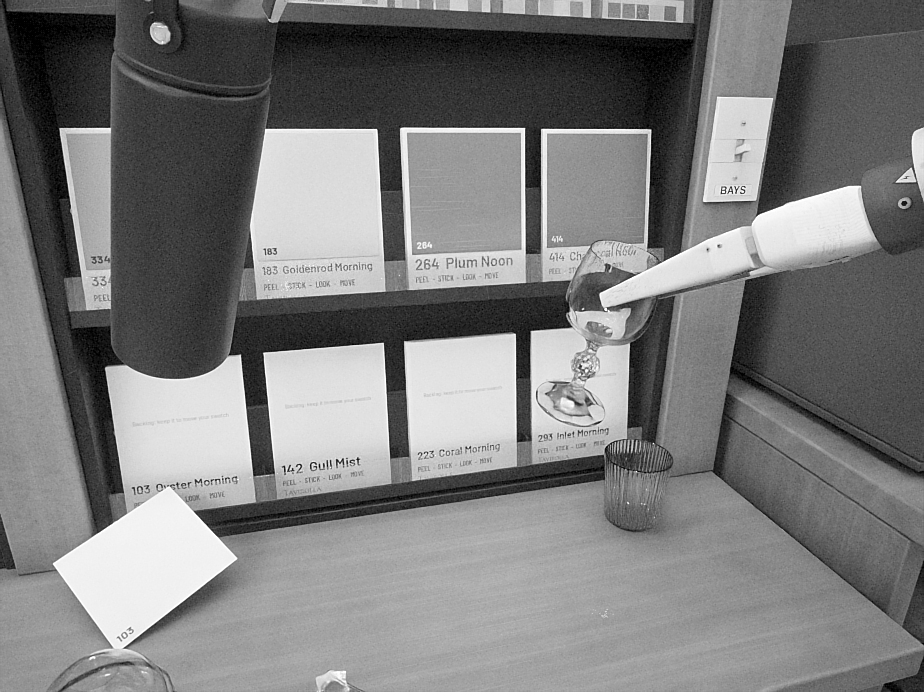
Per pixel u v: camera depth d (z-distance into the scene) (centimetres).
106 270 64.9
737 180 75.2
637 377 88.2
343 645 60.6
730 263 39.3
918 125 63.9
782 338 84.1
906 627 88.4
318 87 70.1
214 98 30.2
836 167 73.8
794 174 79.8
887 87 66.8
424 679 57.1
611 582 69.1
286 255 70.0
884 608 67.8
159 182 31.9
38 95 60.0
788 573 70.7
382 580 69.1
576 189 76.7
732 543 75.6
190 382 72.6
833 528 73.6
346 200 70.5
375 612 64.7
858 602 66.6
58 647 59.9
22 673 57.1
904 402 68.0
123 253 35.0
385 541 75.3
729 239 39.1
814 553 76.6
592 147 76.2
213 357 40.7
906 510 64.4
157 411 72.3
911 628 87.8
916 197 34.7
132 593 63.5
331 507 79.3
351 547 74.2
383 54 70.7
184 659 58.8
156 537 68.1
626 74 78.7
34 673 57.1
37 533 67.8
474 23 64.1
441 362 79.7
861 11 96.9
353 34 64.7
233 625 62.8
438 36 66.5
